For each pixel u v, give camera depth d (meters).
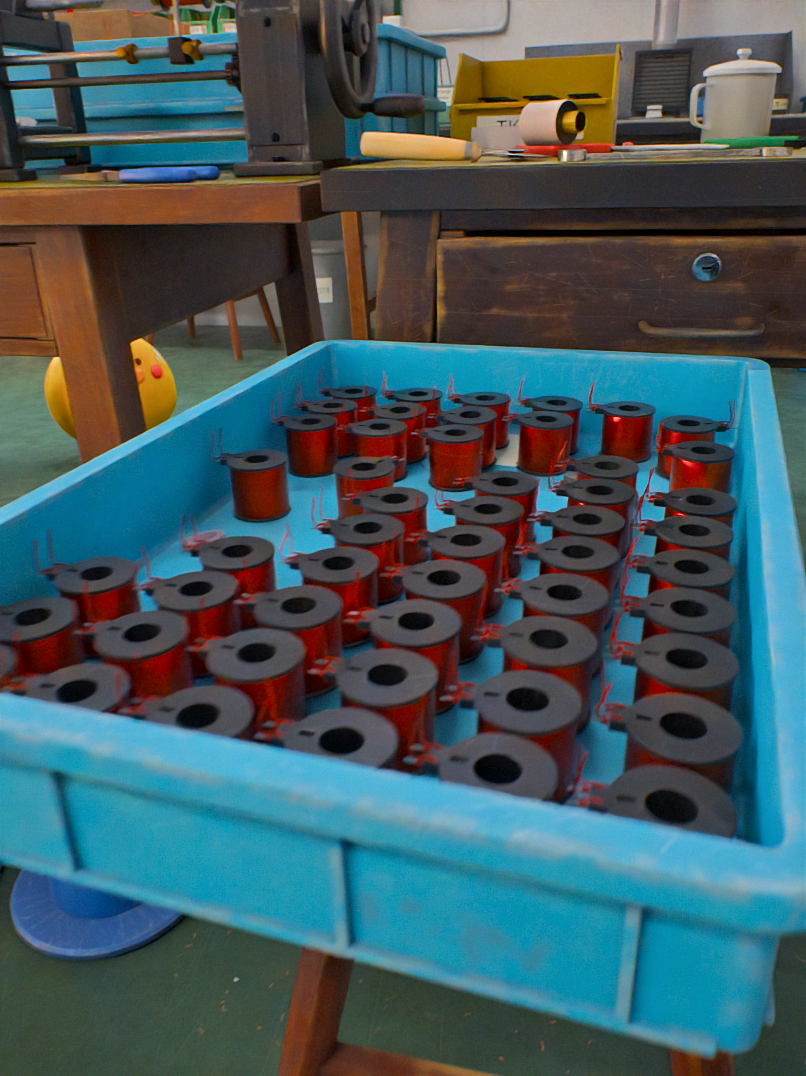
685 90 3.004
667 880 0.215
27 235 0.883
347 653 0.436
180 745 0.264
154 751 0.262
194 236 1.114
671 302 0.715
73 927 0.929
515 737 0.311
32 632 0.388
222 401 0.612
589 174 0.702
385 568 0.473
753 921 0.211
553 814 0.233
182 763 0.257
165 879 0.299
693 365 0.686
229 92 1.090
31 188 0.833
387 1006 0.851
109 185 0.814
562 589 0.416
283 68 0.868
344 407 0.697
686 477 0.574
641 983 0.247
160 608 0.413
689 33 3.141
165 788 0.261
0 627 0.393
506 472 0.553
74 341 0.908
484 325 0.759
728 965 0.235
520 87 1.293
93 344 0.904
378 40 1.029
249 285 1.288
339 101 0.887
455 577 0.431
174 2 0.869
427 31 3.319
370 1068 0.549
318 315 1.515
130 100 1.122
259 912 0.289
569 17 3.209
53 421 2.695
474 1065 0.794
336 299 3.287
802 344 0.704
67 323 0.903
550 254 0.723
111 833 0.298
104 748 0.265
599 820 0.230
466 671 0.418
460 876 0.254
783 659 0.297
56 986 0.882
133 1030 0.835
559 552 0.446
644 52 2.972
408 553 0.514
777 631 0.313
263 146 0.905
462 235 0.783
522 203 0.723
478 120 1.108
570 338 0.746
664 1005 0.248
